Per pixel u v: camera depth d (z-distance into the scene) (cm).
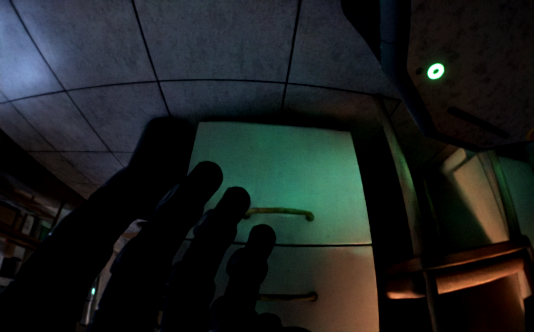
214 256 10.1
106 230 5.5
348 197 45.4
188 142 64.8
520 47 12.0
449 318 58.9
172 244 8.2
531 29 9.8
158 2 33.1
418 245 35.1
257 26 38.5
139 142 58.8
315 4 33.6
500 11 10.2
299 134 53.2
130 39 39.5
